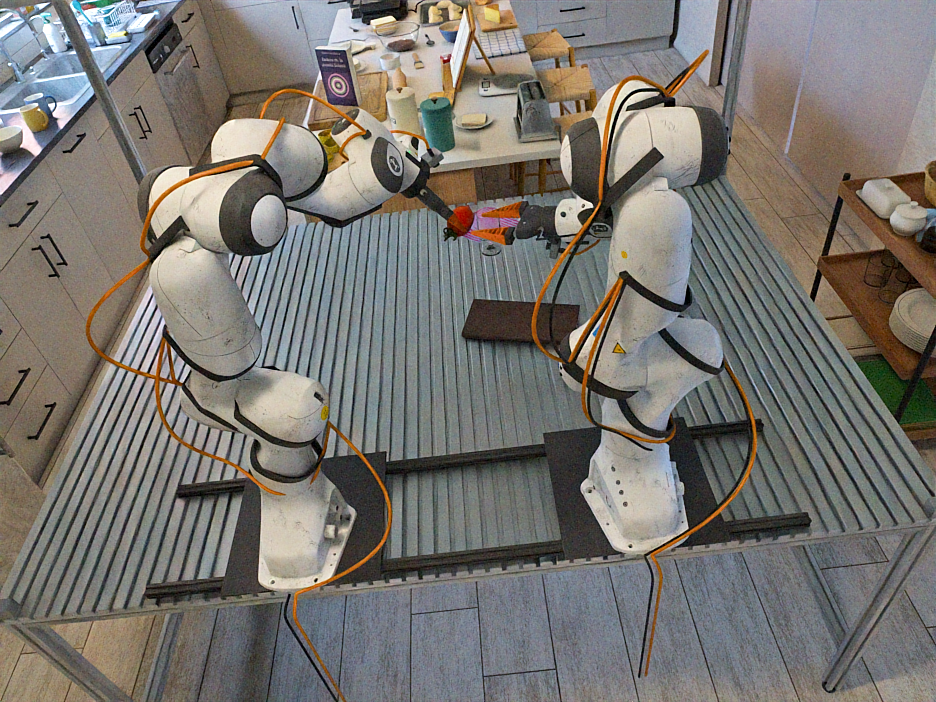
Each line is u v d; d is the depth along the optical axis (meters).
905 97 2.703
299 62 5.055
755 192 3.567
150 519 1.397
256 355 1.002
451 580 1.270
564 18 4.953
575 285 1.816
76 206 2.978
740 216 1.971
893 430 1.355
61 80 3.434
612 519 1.236
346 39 3.352
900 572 1.349
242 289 1.994
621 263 0.908
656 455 1.180
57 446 2.747
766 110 3.969
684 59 5.005
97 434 1.602
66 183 2.923
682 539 1.193
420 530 1.321
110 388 1.716
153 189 0.907
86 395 2.960
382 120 2.562
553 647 1.932
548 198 2.162
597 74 4.972
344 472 1.399
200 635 2.074
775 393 1.462
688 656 1.870
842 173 3.238
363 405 1.573
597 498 1.274
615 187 0.870
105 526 1.396
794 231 3.275
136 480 1.479
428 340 1.717
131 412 1.650
